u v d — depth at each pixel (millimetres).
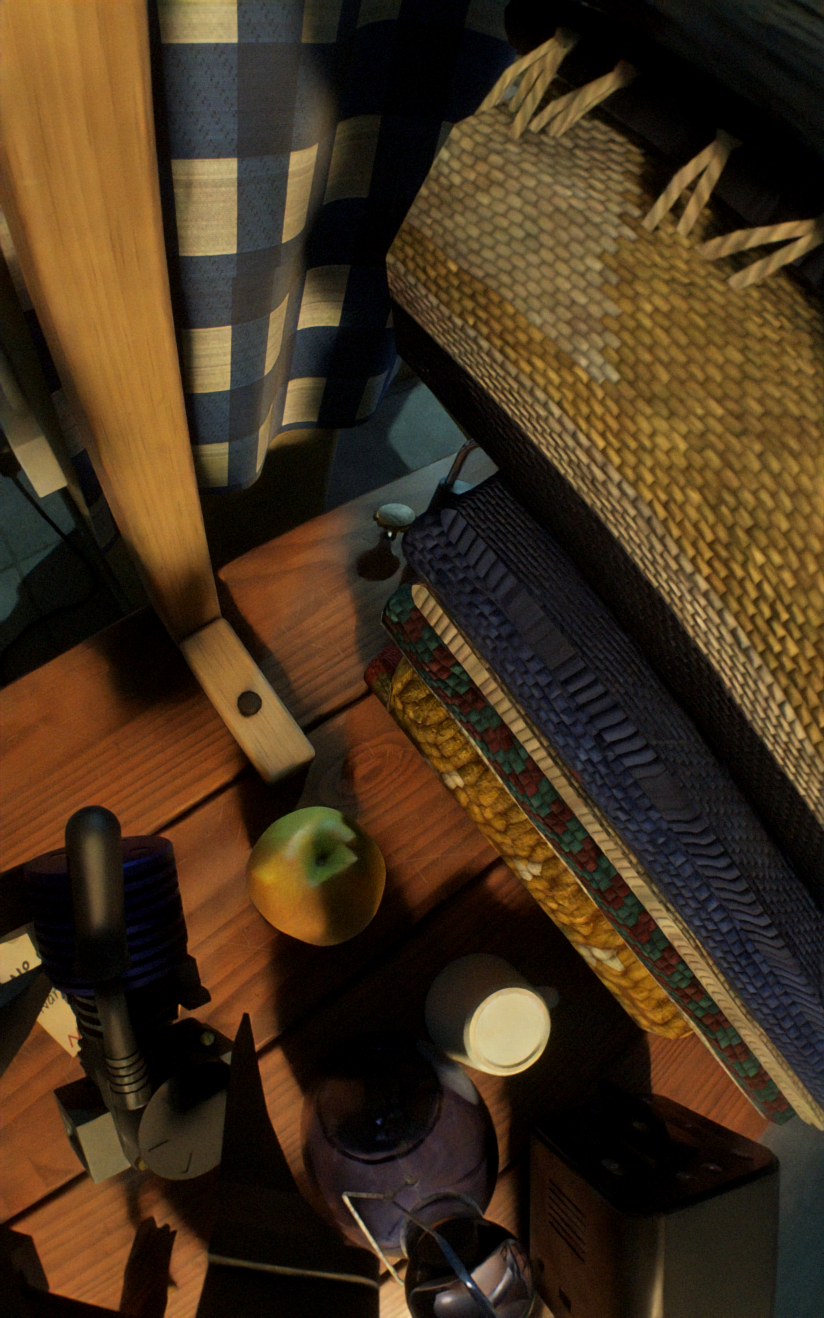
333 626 359
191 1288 202
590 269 83
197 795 303
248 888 248
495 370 102
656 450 88
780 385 73
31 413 463
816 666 83
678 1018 221
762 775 107
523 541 145
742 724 104
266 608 351
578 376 92
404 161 264
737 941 135
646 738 132
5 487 856
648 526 94
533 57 76
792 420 73
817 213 64
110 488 181
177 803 297
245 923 284
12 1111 216
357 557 381
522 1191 260
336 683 346
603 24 69
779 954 124
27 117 70
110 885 111
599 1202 192
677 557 93
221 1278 62
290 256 272
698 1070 309
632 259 78
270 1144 97
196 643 302
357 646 358
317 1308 61
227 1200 76
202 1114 122
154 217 105
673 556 93
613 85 71
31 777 280
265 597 354
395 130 247
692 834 132
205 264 251
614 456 94
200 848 292
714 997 160
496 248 91
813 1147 776
